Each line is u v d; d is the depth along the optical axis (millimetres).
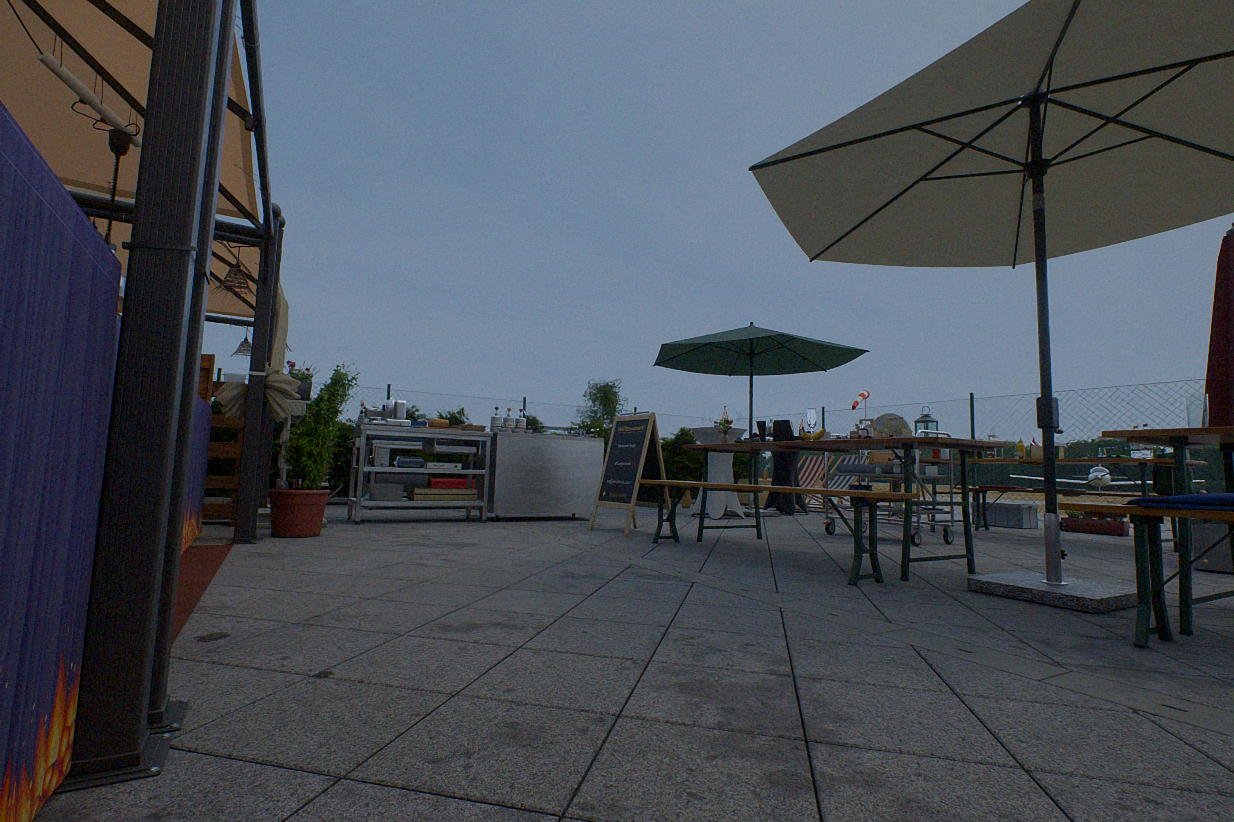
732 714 1349
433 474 8638
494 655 1718
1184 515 1937
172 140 1120
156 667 1202
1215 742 1282
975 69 2467
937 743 1234
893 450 3681
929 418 5212
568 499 6178
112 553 1034
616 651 1793
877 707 1418
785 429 4274
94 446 965
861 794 1027
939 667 1736
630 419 5385
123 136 3108
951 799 1020
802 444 3857
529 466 5987
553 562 3446
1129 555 4722
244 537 3819
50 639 838
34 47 2910
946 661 1796
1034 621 2359
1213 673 1763
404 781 1020
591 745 1176
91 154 3363
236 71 2441
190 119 1137
